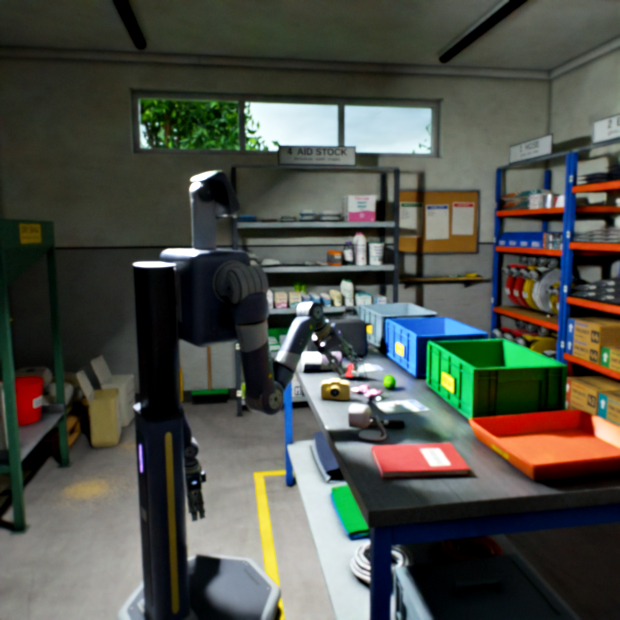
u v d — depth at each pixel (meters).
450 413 1.692
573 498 1.188
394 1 3.224
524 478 1.248
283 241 4.511
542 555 2.373
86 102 4.135
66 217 4.212
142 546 1.629
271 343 4.204
